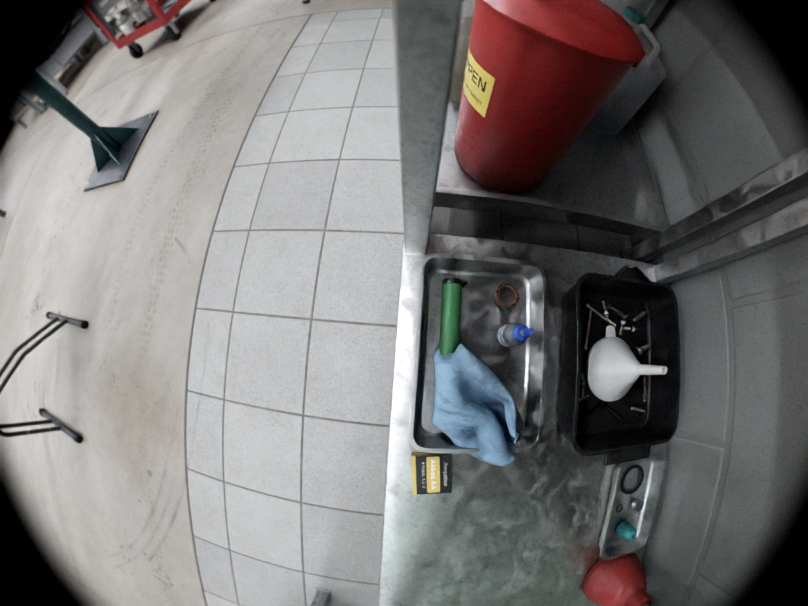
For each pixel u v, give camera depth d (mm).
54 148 733
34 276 579
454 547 359
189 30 838
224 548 446
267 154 629
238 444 499
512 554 353
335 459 498
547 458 386
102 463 467
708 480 276
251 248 579
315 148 628
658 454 351
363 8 784
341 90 671
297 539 460
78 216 621
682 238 373
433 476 367
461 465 387
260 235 584
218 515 463
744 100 203
